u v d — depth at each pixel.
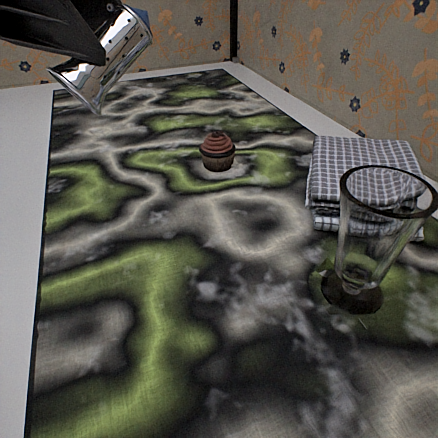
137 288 0.375
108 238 0.443
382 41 0.569
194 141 0.666
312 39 0.743
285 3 0.806
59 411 0.275
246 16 1.009
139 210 0.490
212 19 1.062
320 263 0.397
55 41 0.260
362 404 0.275
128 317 0.345
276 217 0.471
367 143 0.498
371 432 0.259
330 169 0.452
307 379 0.291
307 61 0.778
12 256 0.421
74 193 0.529
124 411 0.274
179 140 0.671
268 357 0.308
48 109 0.827
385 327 0.330
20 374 0.301
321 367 0.300
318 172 0.448
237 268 0.396
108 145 0.661
